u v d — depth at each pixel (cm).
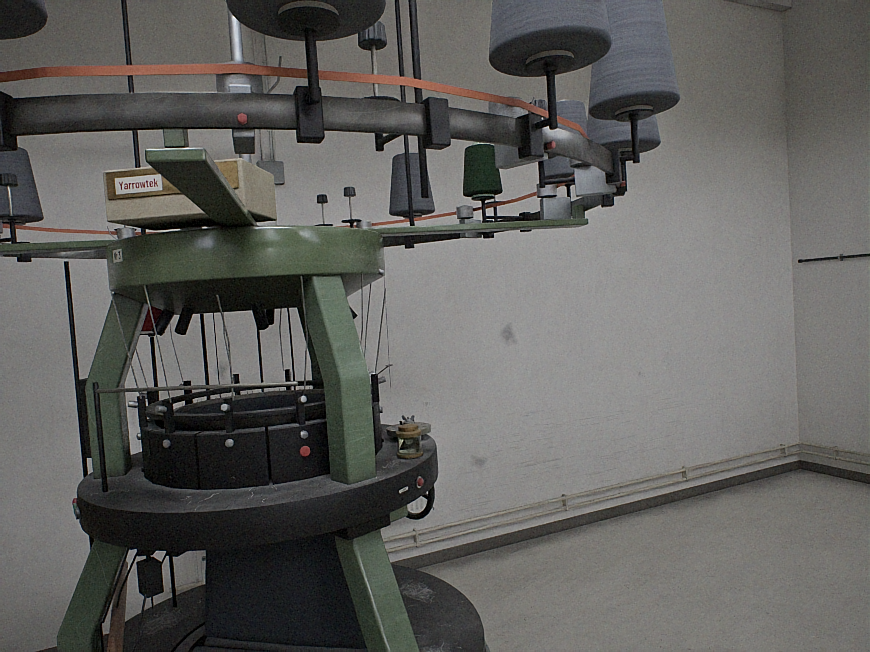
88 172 338.0
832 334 549.5
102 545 158.4
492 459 446.2
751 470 558.6
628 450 498.7
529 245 457.0
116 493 143.3
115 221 131.4
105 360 157.3
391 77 90.4
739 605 346.4
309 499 130.2
